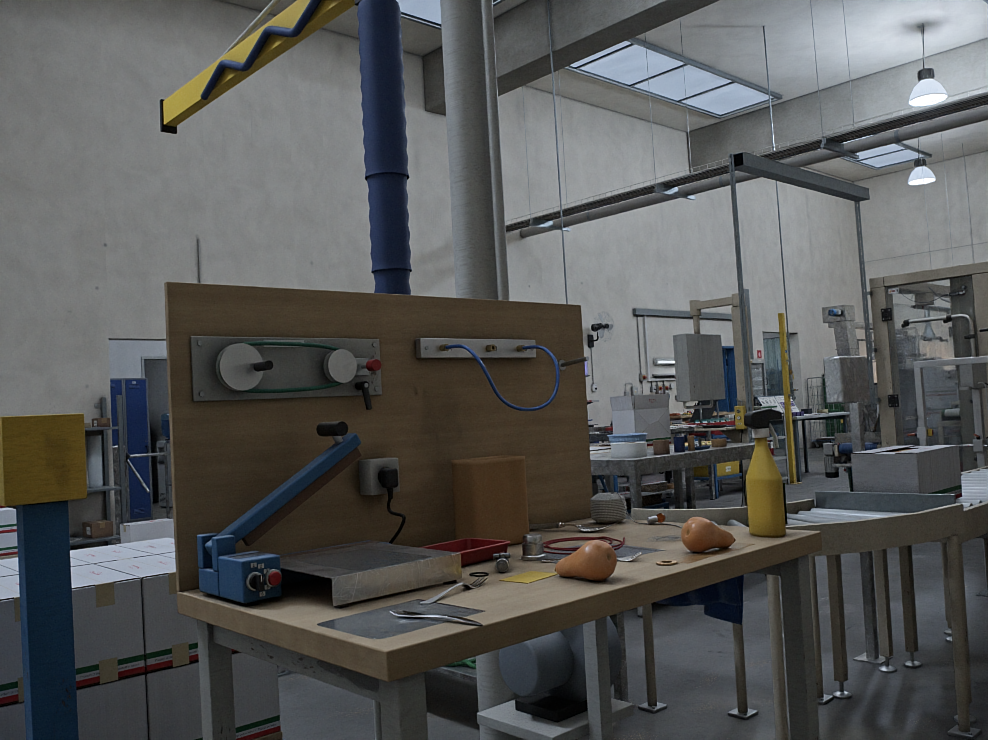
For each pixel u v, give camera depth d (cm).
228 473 165.8
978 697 319.6
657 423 614.2
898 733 291.6
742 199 1721.1
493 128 256.6
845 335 1406.5
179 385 160.7
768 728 304.3
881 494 315.5
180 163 959.9
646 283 1496.1
